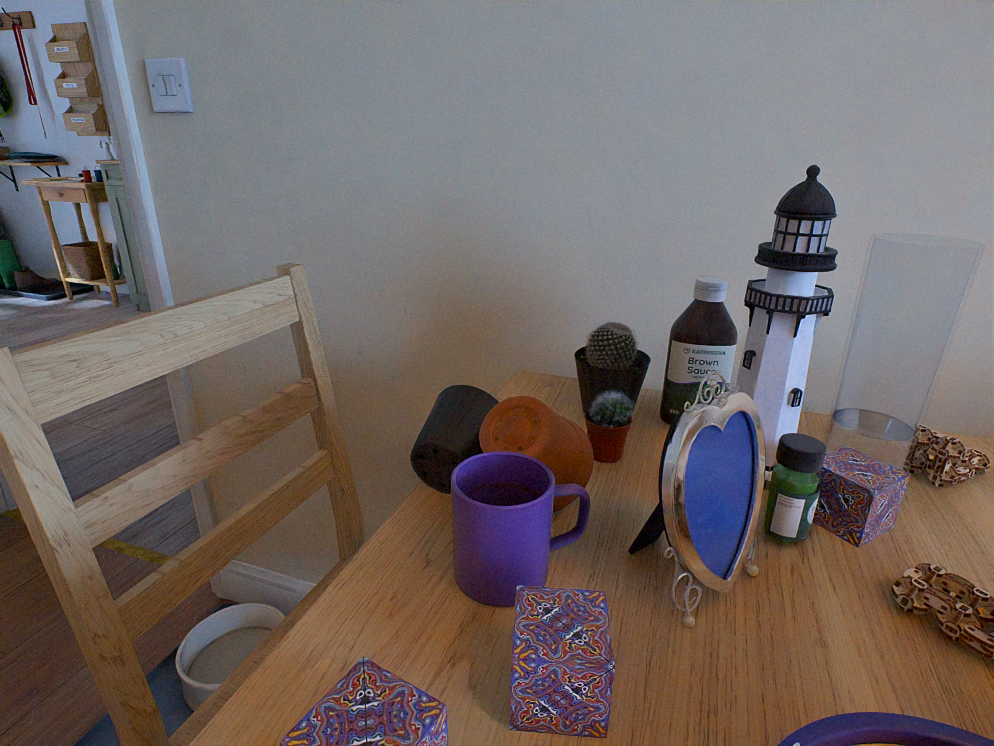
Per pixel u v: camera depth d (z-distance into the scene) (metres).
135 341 0.601
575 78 0.780
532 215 0.865
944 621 0.424
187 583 0.667
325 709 0.303
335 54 0.881
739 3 0.692
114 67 1.003
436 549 0.513
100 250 3.712
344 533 0.950
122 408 2.441
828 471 0.535
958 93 0.653
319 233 1.002
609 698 0.340
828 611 0.452
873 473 0.530
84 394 0.556
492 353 0.970
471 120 0.847
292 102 0.933
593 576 0.484
